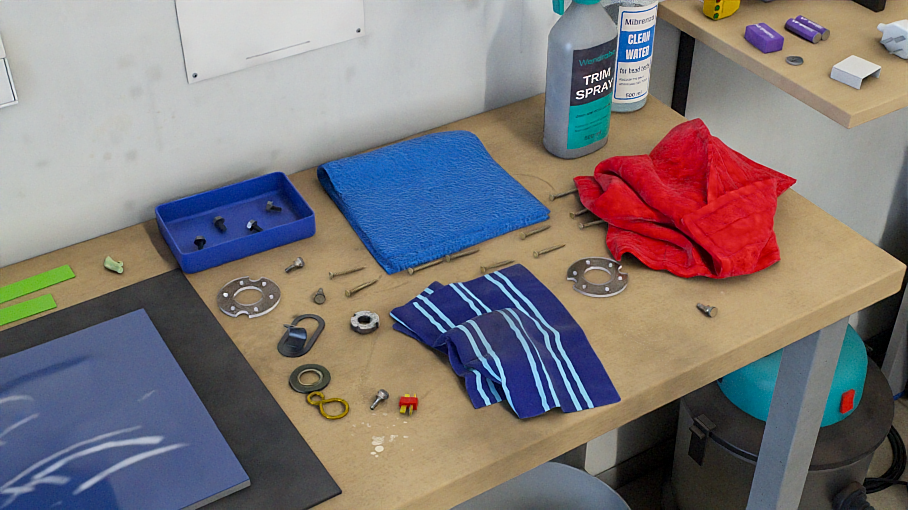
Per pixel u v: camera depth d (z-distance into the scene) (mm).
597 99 1342
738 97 1729
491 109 1475
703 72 1657
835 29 1469
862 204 2080
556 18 1452
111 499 954
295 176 1352
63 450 997
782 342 1160
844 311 1195
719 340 1124
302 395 1066
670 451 2175
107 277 1204
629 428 2061
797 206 1301
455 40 1385
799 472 1414
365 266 1214
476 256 1231
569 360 1099
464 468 996
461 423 1038
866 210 2098
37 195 1199
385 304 1169
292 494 968
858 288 1187
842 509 1789
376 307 1165
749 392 1749
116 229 1272
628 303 1169
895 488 2143
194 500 953
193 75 1218
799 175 1924
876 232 2160
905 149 2059
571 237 1257
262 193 1315
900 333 2194
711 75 1670
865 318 2317
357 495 972
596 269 1212
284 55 1266
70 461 987
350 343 1122
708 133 1289
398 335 1131
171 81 1212
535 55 1467
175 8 1171
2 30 1089
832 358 1302
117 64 1170
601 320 1148
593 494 1708
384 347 1118
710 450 1807
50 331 1132
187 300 1168
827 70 1384
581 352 1108
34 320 1145
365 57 1328
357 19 1292
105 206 1249
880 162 2037
